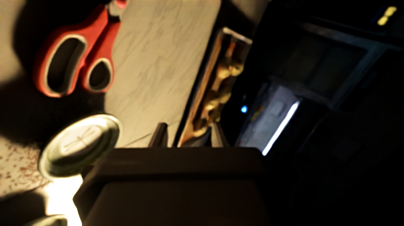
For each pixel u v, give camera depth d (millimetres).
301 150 2429
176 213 75
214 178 91
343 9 1554
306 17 1728
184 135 558
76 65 178
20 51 150
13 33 143
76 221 324
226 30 428
